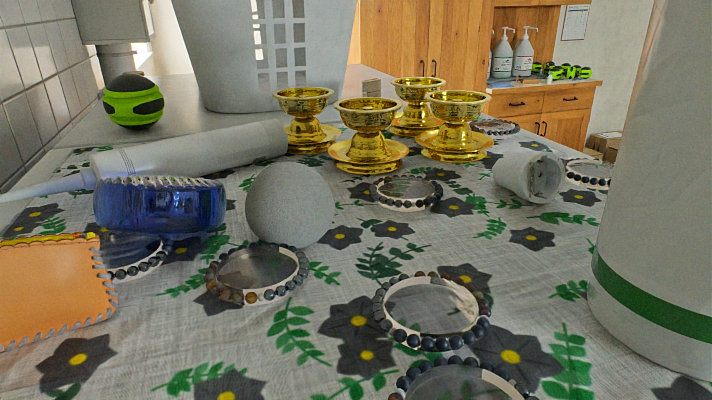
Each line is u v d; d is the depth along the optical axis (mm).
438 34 2782
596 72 3839
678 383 239
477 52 2911
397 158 524
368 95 803
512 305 301
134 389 241
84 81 1238
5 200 415
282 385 242
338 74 864
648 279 239
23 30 878
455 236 389
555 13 3482
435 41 2795
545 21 3483
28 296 255
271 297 296
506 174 456
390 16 2649
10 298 251
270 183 342
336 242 383
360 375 248
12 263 249
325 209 352
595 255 284
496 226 404
